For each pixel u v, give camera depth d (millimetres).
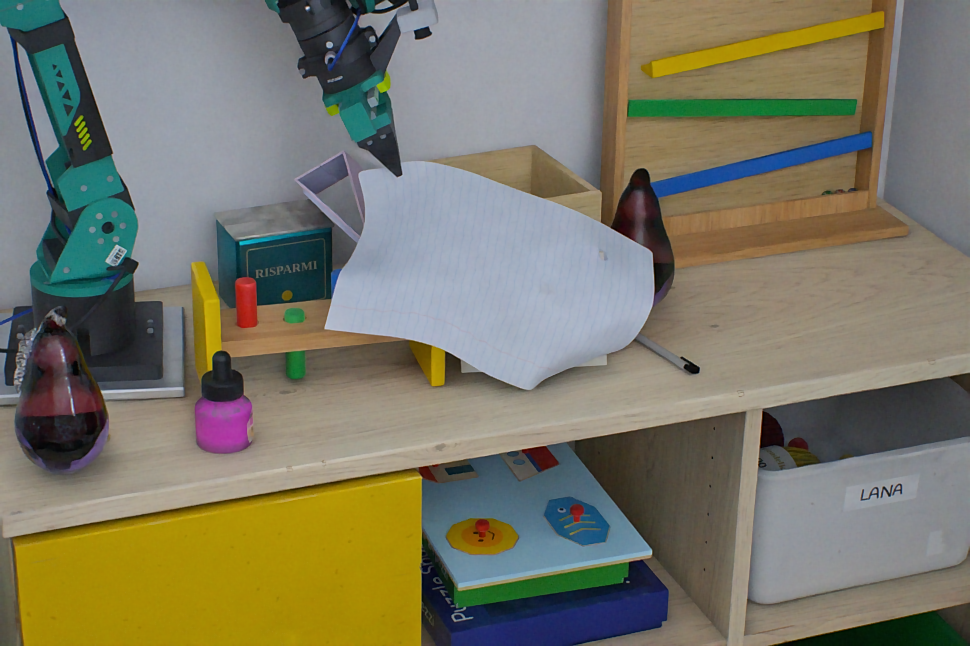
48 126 2045
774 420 2368
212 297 1859
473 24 2168
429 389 1947
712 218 2270
